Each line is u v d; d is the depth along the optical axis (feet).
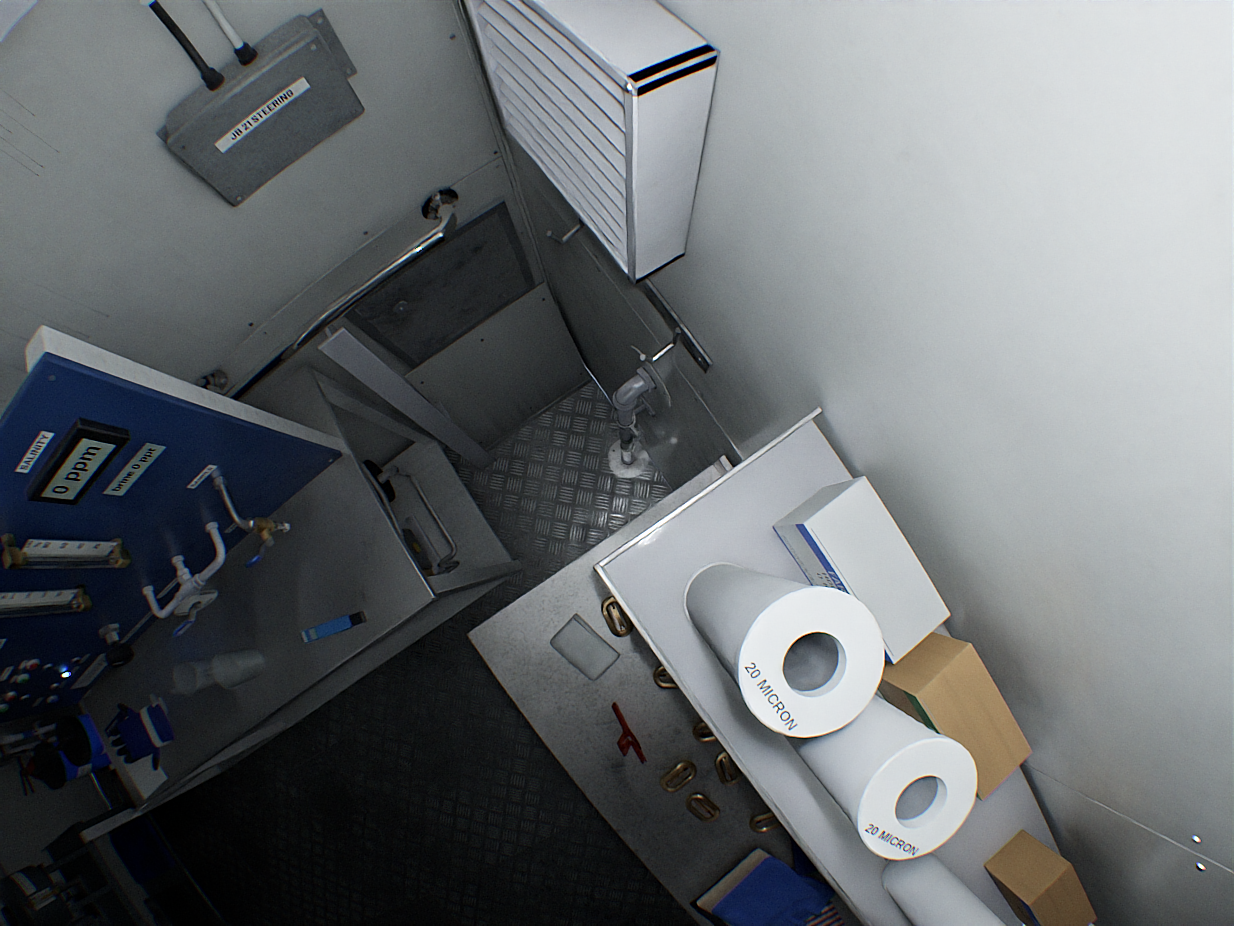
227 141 1.421
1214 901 0.584
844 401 1.383
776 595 0.766
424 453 5.755
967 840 1.437
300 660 3.060
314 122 1.635
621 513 6.065
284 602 3.100
